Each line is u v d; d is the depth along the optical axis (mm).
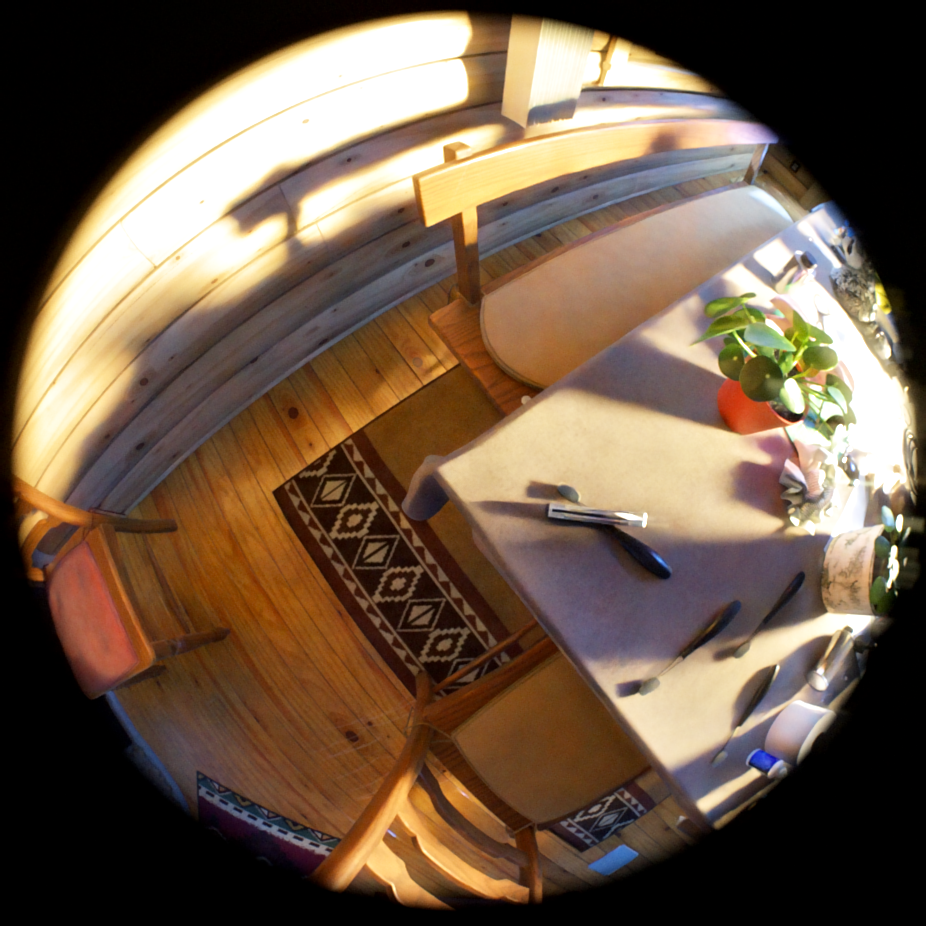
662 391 519
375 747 1064
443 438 1276
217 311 840
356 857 266
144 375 802
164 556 1167
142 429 947
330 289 1075
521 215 1305
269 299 953
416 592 1177
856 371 556
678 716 423
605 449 499
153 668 989
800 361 440
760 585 464
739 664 438
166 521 1129
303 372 1320
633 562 470
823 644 438
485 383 832
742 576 467
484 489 477
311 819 966
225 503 1219
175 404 987
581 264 865
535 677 669
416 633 1151
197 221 577
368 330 1357
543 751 624
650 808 988
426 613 1164
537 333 821
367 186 808
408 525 1218
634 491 489
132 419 905
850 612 375
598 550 473
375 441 1269
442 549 1206
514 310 833
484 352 846
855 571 366
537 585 456
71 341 521
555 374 806
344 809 991
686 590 463
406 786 447
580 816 994
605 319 832
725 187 1053
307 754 1043
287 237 824
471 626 1159
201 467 1241
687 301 546
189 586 1151
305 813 972
